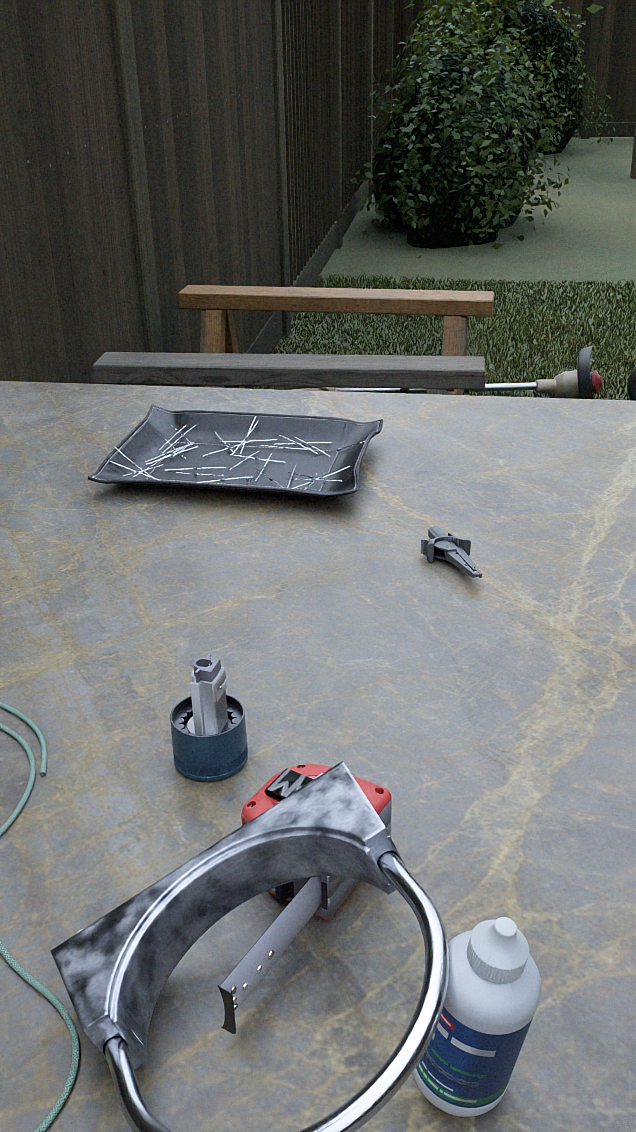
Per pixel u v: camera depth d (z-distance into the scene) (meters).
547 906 0.531
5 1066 0.456
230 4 3.095
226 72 3.093
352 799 0.477
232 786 0.618
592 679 0.708
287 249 4.169
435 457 1.065
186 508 0.968
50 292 1.877
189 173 2.763
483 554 0.874
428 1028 0.374
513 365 3.827
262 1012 0.478
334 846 0.469
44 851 0.573
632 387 3.342
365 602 0.807
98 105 2.067
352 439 1.089
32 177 1.776
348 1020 0.473
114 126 2.168
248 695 0.700
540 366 3.763
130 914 0.472
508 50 5.435
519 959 0.389
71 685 0.715
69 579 0.851
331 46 5.268
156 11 2.411
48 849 0.575
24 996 0.489
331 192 5.526
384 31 8.044
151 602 0.814
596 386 3.426
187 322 2.803
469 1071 0.407
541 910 0.528
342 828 0.463
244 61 3.327
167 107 2.527
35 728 0.668
